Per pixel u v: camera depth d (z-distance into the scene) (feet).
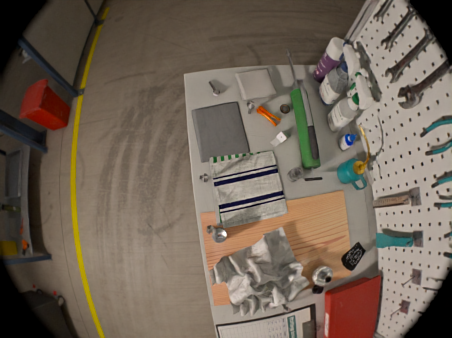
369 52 1.610
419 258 1.187
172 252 4.711
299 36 6.083
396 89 1.393
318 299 1.886
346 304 1.625
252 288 1.684
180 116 5.411
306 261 1.979
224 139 2.230
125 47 5.990
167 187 5.033
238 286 1.778
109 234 4.763
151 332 4.197
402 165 1.489
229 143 2.218
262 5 6.435
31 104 3.763
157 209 4.921
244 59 5.807
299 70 2.451
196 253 4.715
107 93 5.598
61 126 5.262
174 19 6.242
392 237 1.505
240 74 2.350
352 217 2.076
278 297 1.734
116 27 6.266
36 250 4.528
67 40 4.572
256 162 2.189
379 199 1.758
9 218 3.952
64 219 4.799
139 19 6.312
